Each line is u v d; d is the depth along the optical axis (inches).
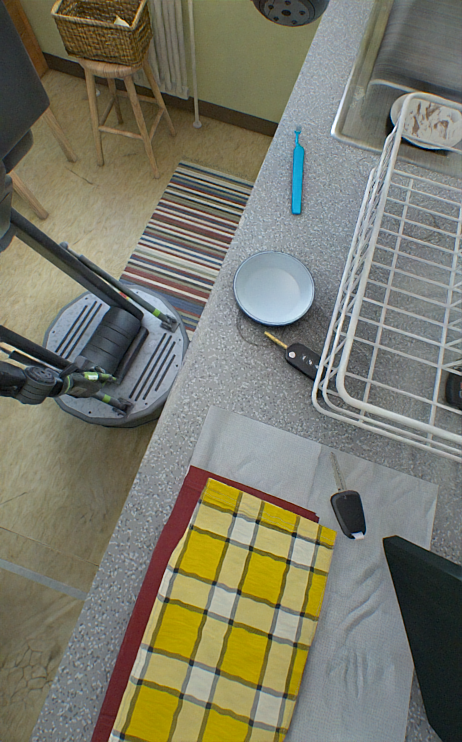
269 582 12.66
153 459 14.55
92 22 43.00
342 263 18.15
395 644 12.89
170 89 62.32
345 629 12.96
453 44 28.64
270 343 16.50
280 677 11.83
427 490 14.70
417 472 14.96
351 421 14.55
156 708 11.37
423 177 20.36
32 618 41.66
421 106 31.52
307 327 16.87
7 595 42.26
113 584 13.05
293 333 16.73
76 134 66.18
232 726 11.32
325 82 22.51
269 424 15.27
